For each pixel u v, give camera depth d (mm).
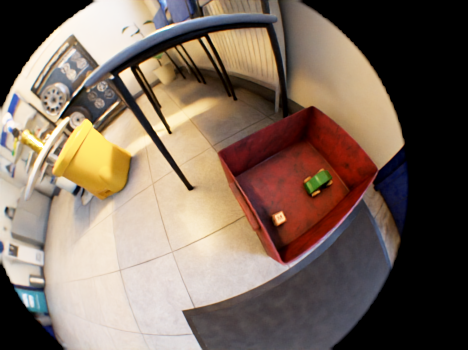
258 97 611
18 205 890
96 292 447
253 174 433
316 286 200
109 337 284
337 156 268
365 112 125
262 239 276
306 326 142
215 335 232
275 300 236
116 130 1224
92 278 499
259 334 192
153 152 709
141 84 425
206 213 443
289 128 333
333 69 144
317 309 158
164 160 640
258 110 564
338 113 234
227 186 457
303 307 186
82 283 512
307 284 217
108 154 578
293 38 173
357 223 204
